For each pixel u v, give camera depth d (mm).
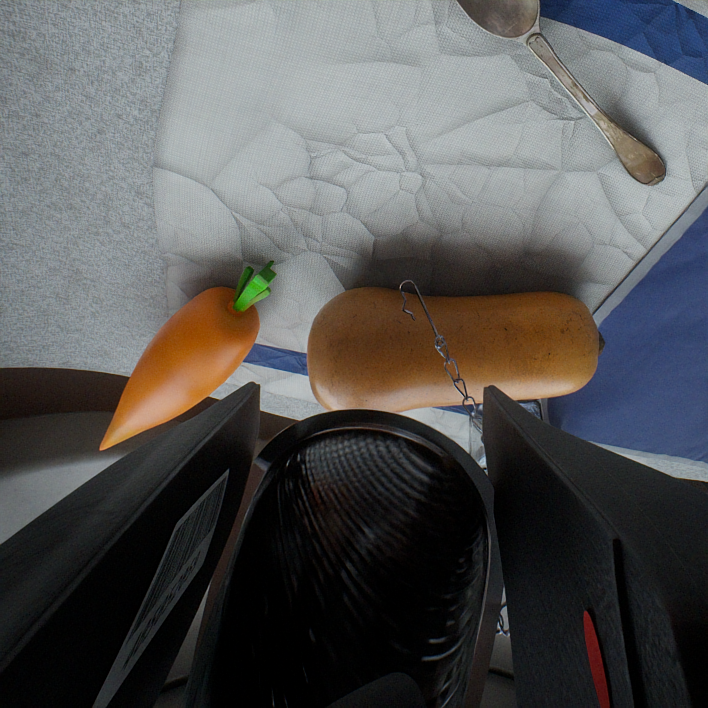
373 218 229
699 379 284
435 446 107
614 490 69
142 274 248
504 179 218
